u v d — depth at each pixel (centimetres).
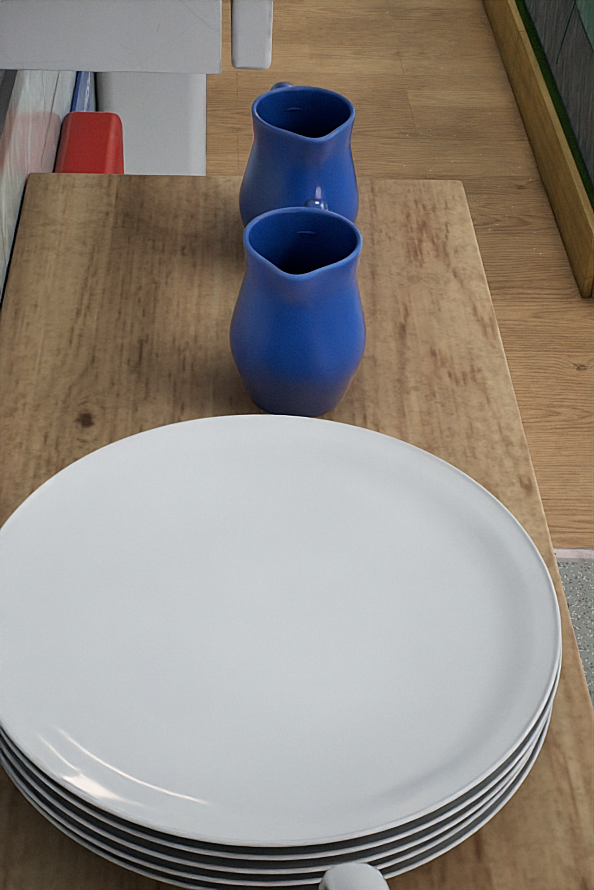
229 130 388.6
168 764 45.8
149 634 50.3
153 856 44.2
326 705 48.3
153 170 129.5
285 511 55.3
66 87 101.5
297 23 442.5
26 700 46.7
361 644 50.4
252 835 42.7
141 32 57.8
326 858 43.7
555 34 383.2
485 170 377.8
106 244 75.0
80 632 50.0
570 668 54.1
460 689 48.6
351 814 43.8
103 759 45.5
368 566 53.3
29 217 76.7
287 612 51.4
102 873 46.6
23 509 52.9
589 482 284.6
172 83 124.3
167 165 129.2
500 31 431.3
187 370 67.1
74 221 76.6
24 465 61.6
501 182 373.4
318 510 55.3
